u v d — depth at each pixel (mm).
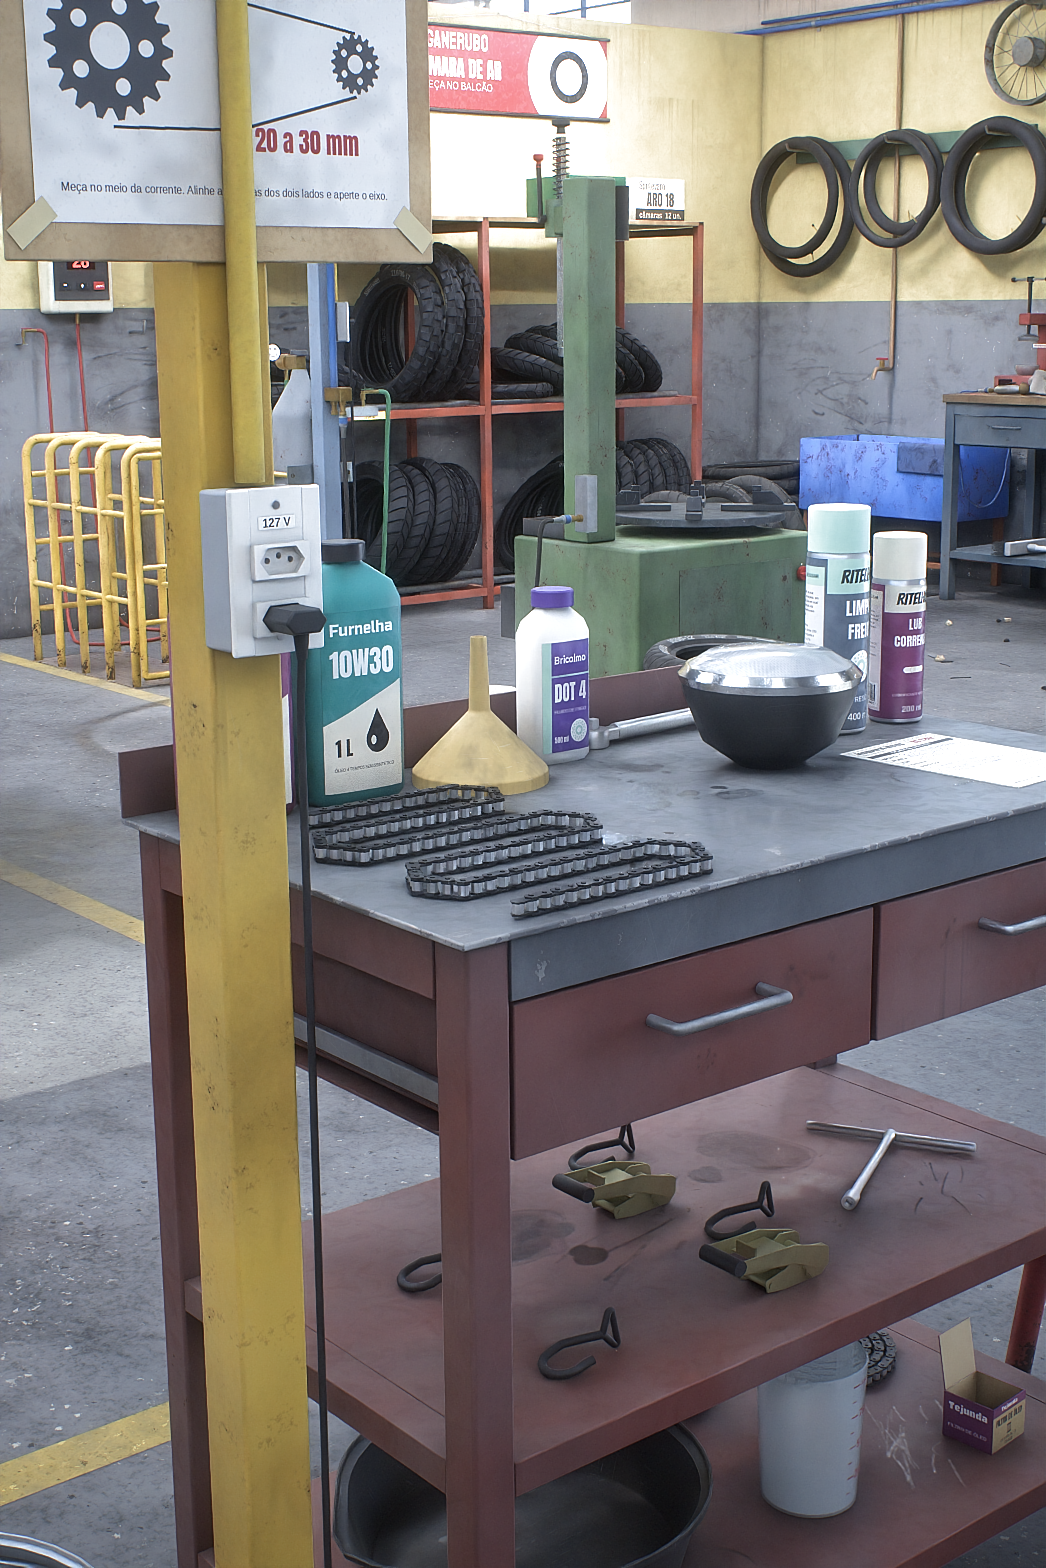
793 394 10686
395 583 9093
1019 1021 3838
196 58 1398
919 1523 2016
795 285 10565
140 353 8608
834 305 10384
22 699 7121
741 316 10713
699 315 9641
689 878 1639
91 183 1365
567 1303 1866
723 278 10590
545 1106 1567
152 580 7780
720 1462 2126
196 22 1393
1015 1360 2418
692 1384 1726
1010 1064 3622
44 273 8217
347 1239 1999
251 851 1539
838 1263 1939
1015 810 1852
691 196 10362
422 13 1504
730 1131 2251
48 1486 2349
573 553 6066
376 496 9226
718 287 10578
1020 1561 2192
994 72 9387
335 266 6202
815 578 2149
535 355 9228
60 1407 2519
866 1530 2006
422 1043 1647
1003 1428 2143
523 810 1865
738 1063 1695
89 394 8495
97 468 7280
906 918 1800
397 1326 1827
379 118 1496
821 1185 2111
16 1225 3022
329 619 1846
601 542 6059
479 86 9443
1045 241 9364
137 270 8537
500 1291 1566
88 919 4538
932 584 9804
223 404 1462
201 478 1464
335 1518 1883
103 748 6311
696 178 10363
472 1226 1539
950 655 7826
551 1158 2184
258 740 1527
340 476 6314
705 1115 2296
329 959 1737
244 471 1459
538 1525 2012
